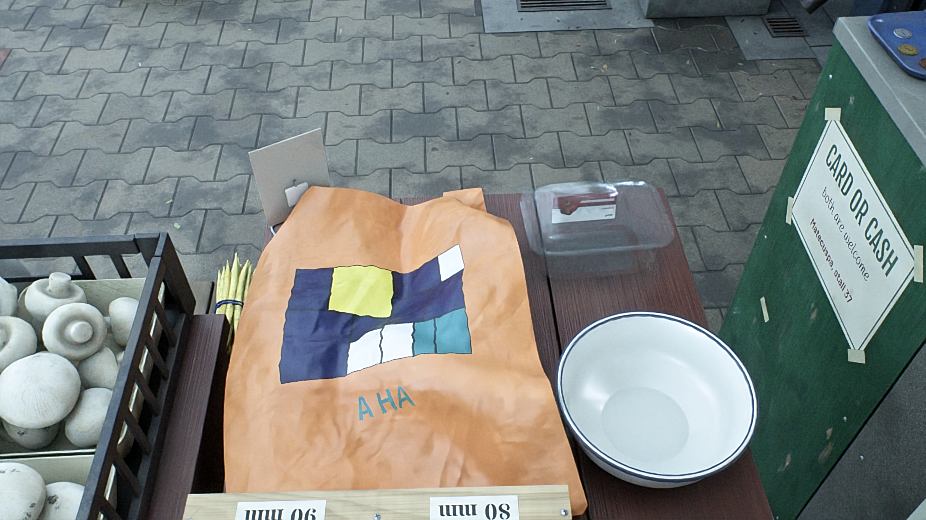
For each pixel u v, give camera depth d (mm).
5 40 2703
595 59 2605
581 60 2601
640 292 798
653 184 2186
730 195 2154
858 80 1079
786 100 2446
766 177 2203
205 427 700
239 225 2086
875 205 1049
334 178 2211
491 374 650
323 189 801
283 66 2586
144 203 2145
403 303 761
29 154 2288
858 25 1100
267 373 692
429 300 738
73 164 2258
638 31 2718
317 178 815
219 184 2196
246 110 2425
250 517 525
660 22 2758
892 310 1021
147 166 2252
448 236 777
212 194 2168
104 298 753
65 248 714
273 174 781
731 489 653
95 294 750
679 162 2248
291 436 670
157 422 676
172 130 2361
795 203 1282
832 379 1186
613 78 2530
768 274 1400
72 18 2797
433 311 715
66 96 2481
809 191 1233
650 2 2724
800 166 1260
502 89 2493
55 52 2649
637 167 2236
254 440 667
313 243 793
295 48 2659
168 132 2354
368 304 752
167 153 2288
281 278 771
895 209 1005
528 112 2412
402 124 2375
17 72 2572
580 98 2460
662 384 711
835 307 1167
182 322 749
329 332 720
